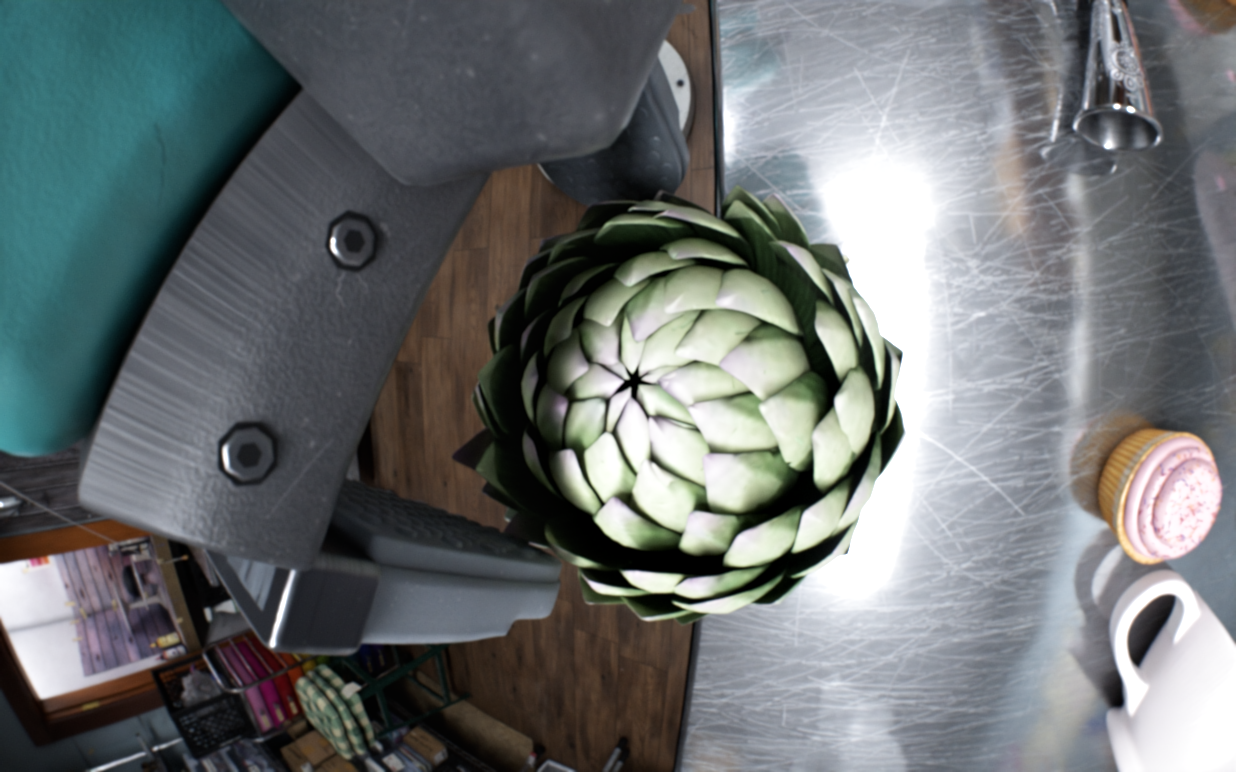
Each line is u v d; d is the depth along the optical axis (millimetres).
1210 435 107
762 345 77
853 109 202
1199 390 113
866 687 196
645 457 77
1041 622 151
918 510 190
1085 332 150
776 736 219
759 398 77
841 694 202
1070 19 137
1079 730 122
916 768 173
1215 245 105
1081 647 135
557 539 93
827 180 211
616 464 77
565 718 1461
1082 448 149
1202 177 106
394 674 1446
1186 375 118
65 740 529
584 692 1411
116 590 1267
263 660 1329
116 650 1128
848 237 207
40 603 976
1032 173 160
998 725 152
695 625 249
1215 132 97
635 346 81
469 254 1590
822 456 68
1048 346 160
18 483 738
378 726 1542
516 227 1485
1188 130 108
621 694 1336
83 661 933
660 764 1264
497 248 1525
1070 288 154
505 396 105
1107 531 138
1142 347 133
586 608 1392
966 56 170
